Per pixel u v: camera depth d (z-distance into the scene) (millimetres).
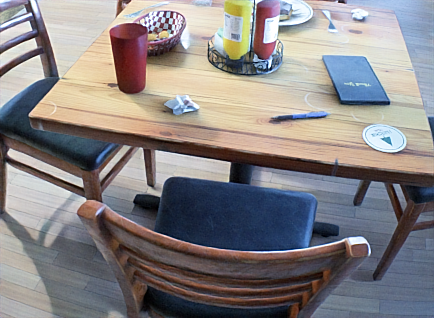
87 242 1673
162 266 775
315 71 1253
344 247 654
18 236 1689
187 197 1239
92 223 724
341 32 1456
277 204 1206
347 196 1833
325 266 686
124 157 1636
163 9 1618
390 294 1396
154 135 1034
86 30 3190
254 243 1096
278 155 969
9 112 1585
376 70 1253
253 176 1963
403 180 913
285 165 974
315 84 1198
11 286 1488
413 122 1044
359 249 637
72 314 1401
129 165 2039
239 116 1088
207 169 2009
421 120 1049
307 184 1907
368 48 1363
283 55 1331
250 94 1165
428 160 926
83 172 1420
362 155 955
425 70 2674
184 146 1019
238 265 657
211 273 702
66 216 1784
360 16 1523
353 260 641
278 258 647
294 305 887
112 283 1515
